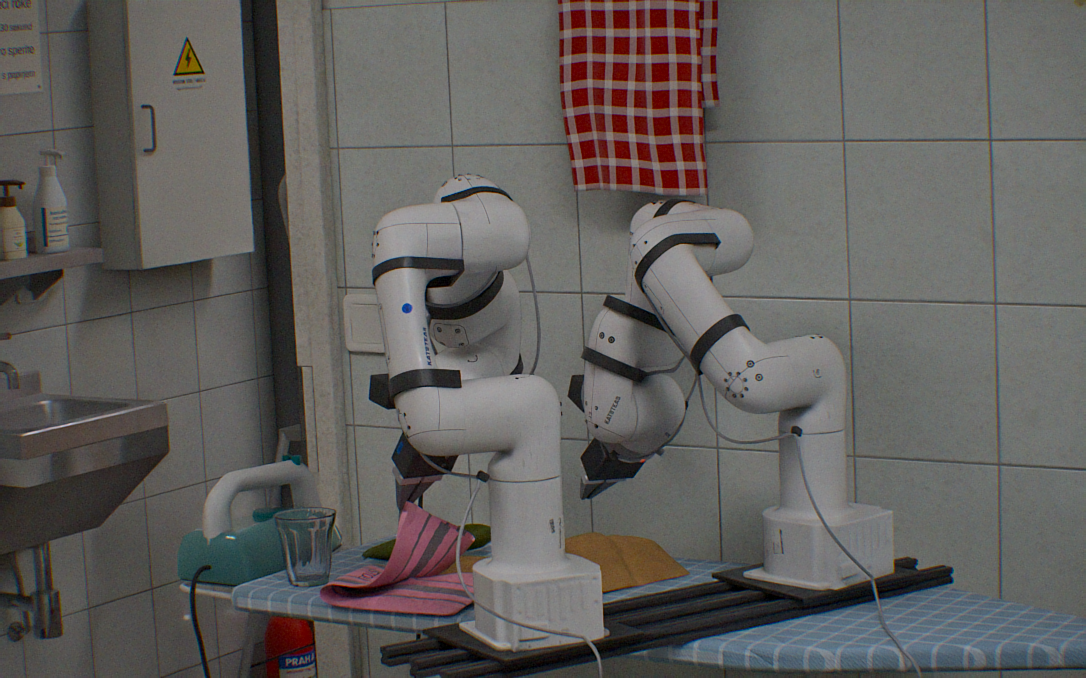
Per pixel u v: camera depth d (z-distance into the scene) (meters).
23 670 4.973
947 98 2.993
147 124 5.066
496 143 3.375
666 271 2.842
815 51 3.085
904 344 3.073
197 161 5.200
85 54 5.066
